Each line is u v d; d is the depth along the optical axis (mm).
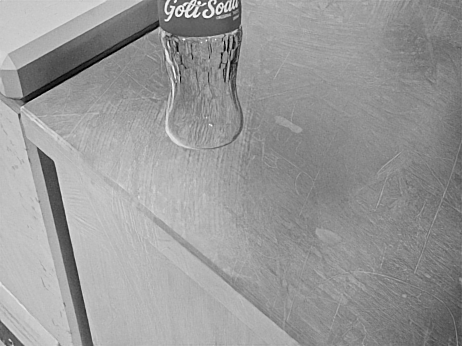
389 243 671
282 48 836
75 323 1142
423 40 843
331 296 638
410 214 691
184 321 810
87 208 843
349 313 627
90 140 751
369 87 796
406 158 734
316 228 682
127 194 710
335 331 617
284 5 884
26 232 1069
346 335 615
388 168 726
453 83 799
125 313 921
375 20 865
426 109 775
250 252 666
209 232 680
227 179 719
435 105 779
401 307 631
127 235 803
